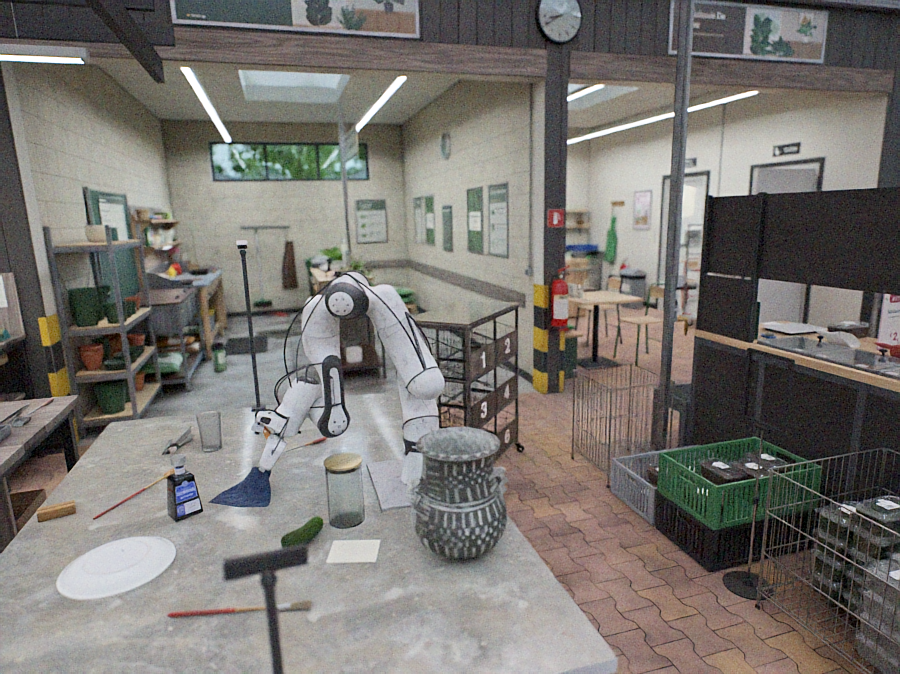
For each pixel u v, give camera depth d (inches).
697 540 104.56
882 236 94.74
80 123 200.85
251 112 335.87
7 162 146.84
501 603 48.48
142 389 205.40
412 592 50.20
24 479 147.58
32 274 153.27
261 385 225.98
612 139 406.22
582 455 145.43
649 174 369.74
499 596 49.37
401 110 342.02
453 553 52.49
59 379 161.47
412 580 51.85
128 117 271.19
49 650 44.47
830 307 255.28
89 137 209.54
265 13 156.59
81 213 193.61
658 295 248.72
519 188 214.25
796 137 264.42
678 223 137.81
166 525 62.38
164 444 85.19
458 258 294.76
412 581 51.71
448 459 51.13
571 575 102.75
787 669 80.63
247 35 155.93
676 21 191.57
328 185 387.42
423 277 370.82
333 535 59.55
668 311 143.66
